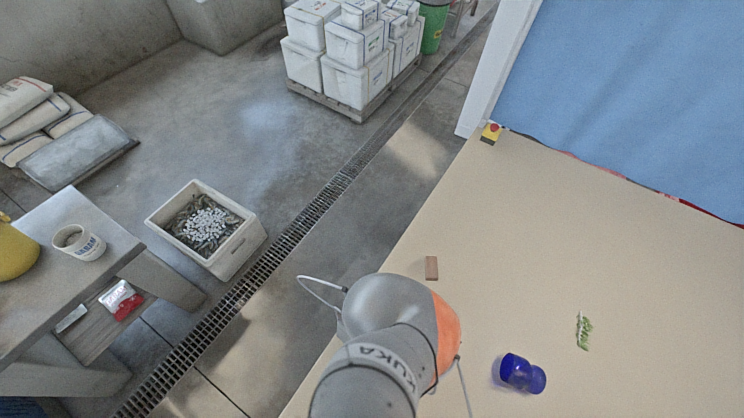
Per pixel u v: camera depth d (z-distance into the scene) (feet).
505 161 4.373
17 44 7.281
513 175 4.238
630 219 3.893
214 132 8.041
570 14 3.343
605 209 3.967
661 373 2.956
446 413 2.745
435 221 3.814
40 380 3.655
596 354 3.034
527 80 4.084
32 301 3.335
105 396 4.716
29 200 6.793
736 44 2.825
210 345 5.299
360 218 6.734
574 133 4.226
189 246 5.686
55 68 8.042
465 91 9.187
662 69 3.229
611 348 3.067
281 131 8.115
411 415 1.119
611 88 3.611
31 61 7.612
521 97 4.291
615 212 3.946
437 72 9.682
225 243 5.367
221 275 5.621
